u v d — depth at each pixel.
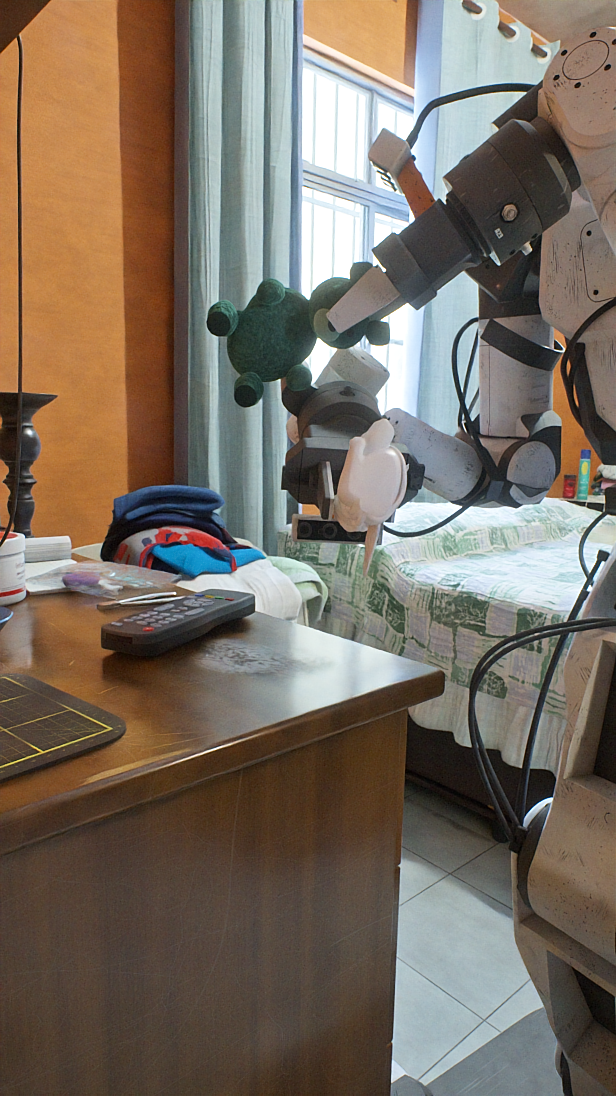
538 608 1.746
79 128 2.032
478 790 1.944
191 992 0.511
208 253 2.181
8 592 0.828
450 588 1.942
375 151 0.580
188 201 2.109
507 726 1.816
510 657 1.804
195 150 2.139
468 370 0.947
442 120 2.817
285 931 0.567
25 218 1.970
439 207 0.583
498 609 1.824
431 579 2.001
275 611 1.865
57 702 0.534
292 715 0.525
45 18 1.933
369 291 0.612
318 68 2.655
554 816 0.776
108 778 0.427
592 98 0.516
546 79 0.544
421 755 2.086
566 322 0.721
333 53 2.612
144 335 2.251
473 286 3.078
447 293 3.074
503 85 0.615
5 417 1.100
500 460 0.875
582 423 0.793
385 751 0.620
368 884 0.630
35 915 0.423
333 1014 0.622
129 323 2.212
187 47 2.049
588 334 0.708
